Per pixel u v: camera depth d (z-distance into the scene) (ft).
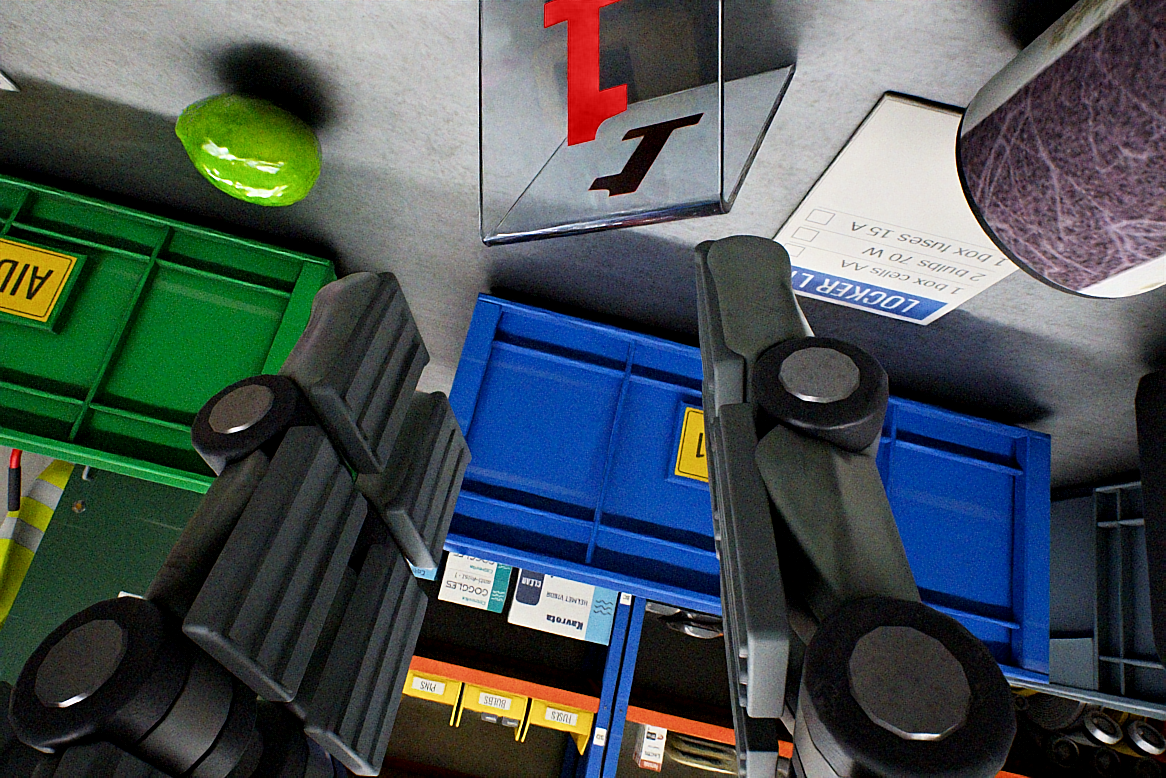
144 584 6.214
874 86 0.748
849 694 0.169
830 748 0.170
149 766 0.215
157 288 1.437
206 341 1.420
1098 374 1.260
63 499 6.348
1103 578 1.705
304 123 0.999
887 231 0.978
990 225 0.605
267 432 0.282
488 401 1.428
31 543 7.388
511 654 7.846
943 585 1.415
